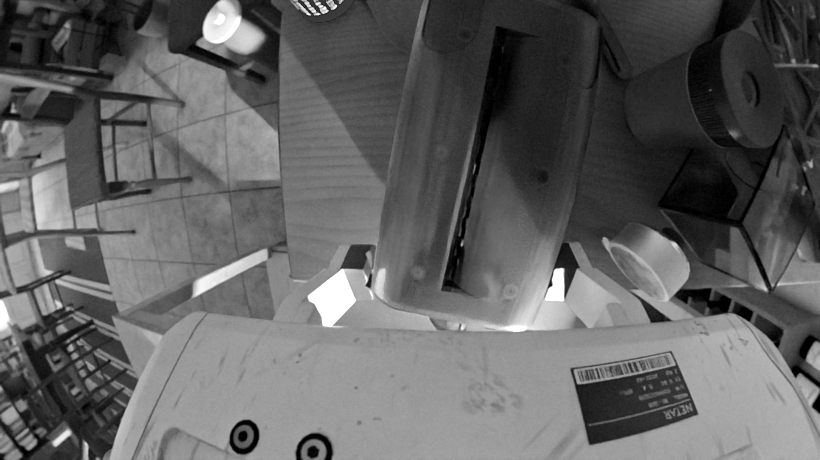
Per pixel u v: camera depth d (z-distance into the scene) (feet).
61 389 2.938
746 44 0.182
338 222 0.621
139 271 3.963
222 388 0.180
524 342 0.196
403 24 0.364
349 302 0.352
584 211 0.560
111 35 2.549
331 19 0.480
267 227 3.392
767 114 0.210
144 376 0.182
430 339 0.208
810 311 1.189
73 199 1.950
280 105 0.552
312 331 0.222
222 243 3.540
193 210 3.439
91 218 3.805
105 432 2.032
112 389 5.944
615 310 0.231
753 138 0.225
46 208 4.047
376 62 0.510
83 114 1.606
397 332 0.217
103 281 4.259
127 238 3.782
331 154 0.577
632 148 0.505
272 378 0.187
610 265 0.588
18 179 1.602
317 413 0.166
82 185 1.869
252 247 3.502
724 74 0.208
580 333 0.195
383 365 0.192
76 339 4.141
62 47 1.739
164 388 0.175
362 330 0.222
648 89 0.384
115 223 3.729
